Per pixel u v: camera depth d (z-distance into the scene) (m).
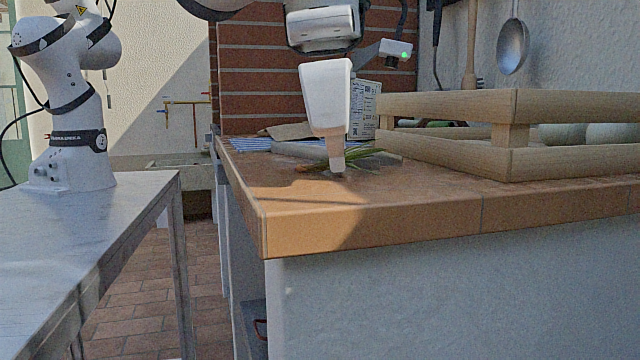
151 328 1.732
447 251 0.396
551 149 0.437
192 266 2.411
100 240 0.574
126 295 2.033
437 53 1.129
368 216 0.341
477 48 0.964
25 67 2.969
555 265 0.445
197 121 3.421
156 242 2.829
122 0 3.079
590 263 0.462
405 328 0.400
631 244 0.478
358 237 0.342
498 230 0.385
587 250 0.456
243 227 1.164
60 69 0.828
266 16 1.072
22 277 0.445
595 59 0.668
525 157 0.428
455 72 1.056
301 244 0.328
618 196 0.427
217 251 2.659
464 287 0.411
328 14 0.378
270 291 0.414
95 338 1.644
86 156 0.897
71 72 0.843
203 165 3.085
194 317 1.829
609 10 0.634
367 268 0.374
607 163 0.467
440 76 1.123
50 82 0.839
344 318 0.377
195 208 3.553
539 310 0.451
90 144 0.897
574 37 0.704
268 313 0.440
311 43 0.441
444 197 0.364
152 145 3.351
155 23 3.181
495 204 0.378
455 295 0.410
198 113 3.411
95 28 0.893
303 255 0.332
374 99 0.888
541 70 0.783
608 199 0.423
